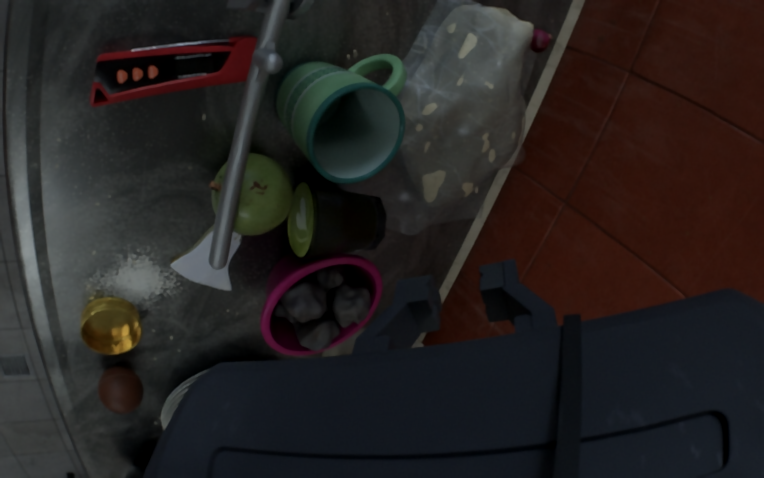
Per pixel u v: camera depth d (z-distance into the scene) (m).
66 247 0.342
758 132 0.341
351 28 0.384
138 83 0.291
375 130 0.383
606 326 0.104
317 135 0.413
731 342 0.082
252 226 0.369
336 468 0.101
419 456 0.095
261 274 0.510
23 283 0.329
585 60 0.519
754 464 0.056
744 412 0.067
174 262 0.420
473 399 0.103
